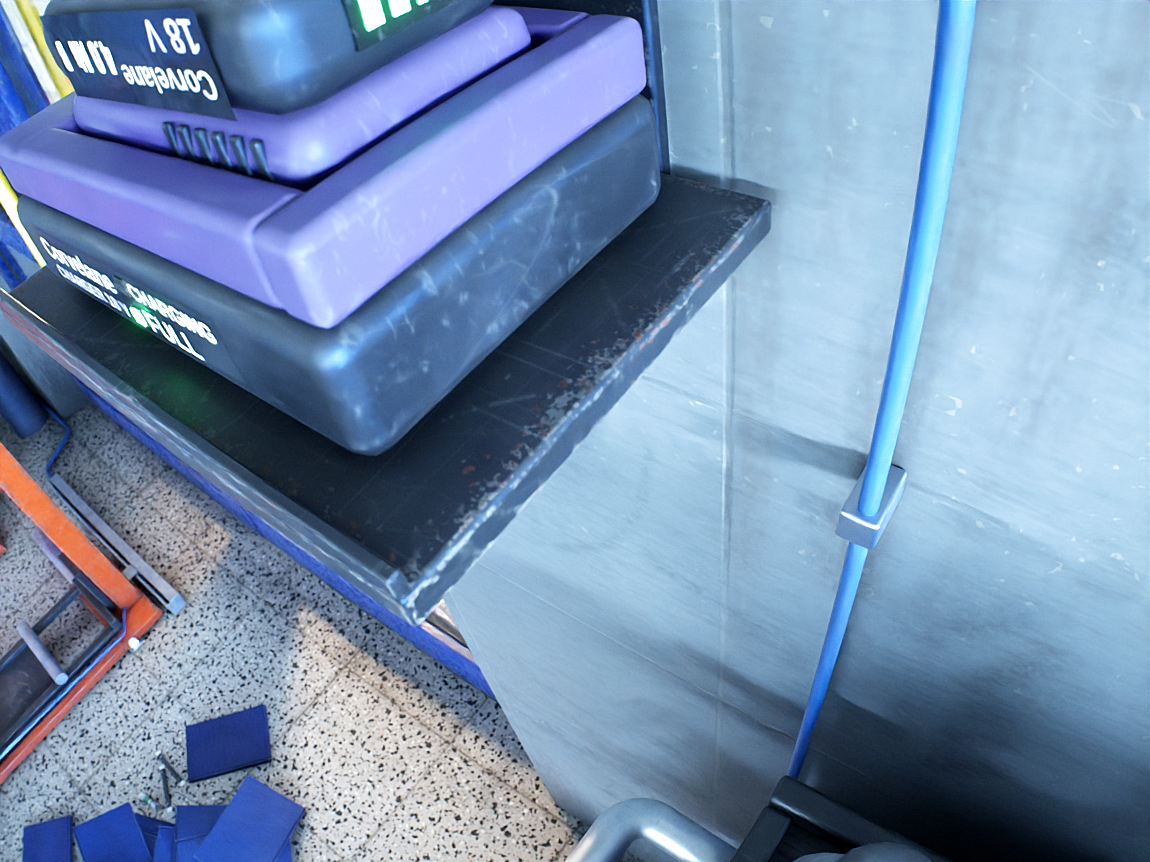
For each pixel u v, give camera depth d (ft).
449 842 4.416
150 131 0.590
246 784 4.516
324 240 0.453
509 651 2.616
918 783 1.508
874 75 0.629
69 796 4.799
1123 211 0.567
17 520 6.685
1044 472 0.806
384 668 5.257
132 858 4.254
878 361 0.855
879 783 1.620
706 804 2.551
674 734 2.202
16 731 4.999
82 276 0.744
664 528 1.409
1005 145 0.598
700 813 2.685
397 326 0.528
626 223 0.716
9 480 4.539
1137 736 0.984
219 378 0.691
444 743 4.848
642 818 1.421
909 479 0.950
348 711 5.070
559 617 2.073
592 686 2.335
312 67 0.466
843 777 1.712
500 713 4.943
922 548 1.021
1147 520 0.751
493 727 4.885
